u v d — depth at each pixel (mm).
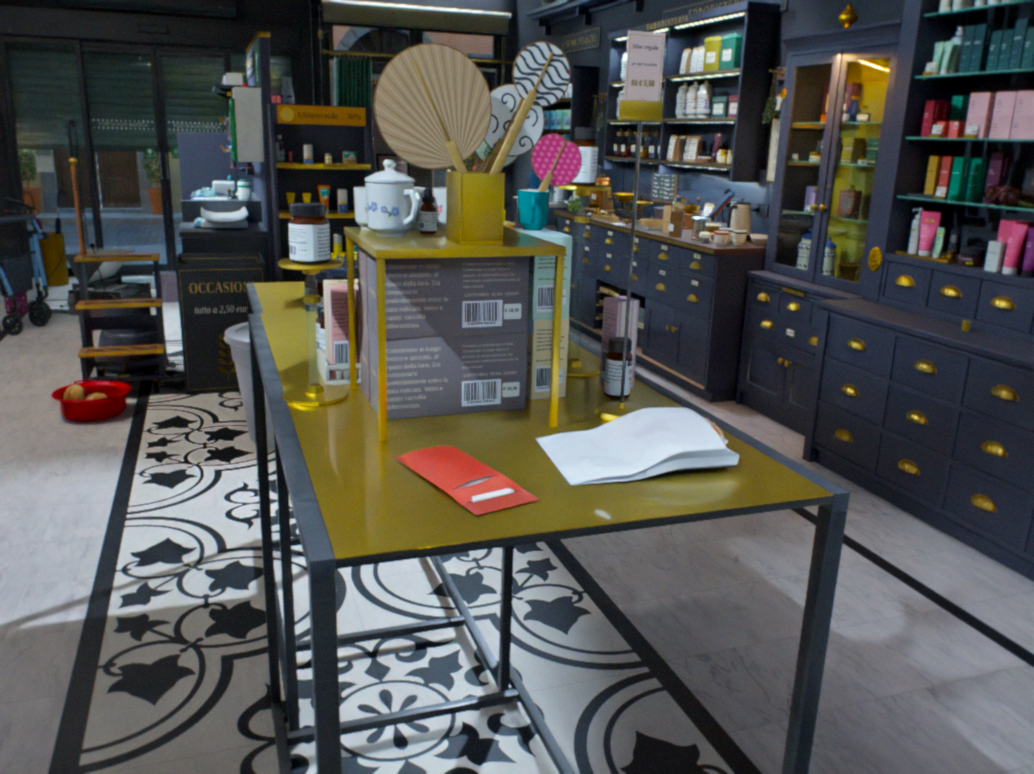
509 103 1171
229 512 3415
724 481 1068
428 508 966
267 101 5064
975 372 3203
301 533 909
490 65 9324
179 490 3607
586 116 7443
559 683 2409
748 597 2894
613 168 6948
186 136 6283
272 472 3825
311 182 5235
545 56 1136
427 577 2962
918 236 3818
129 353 4754
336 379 1420
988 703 2377
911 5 3647
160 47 8243
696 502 1004
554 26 8229
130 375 4828
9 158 8028
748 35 5032
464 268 1235
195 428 4352
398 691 2354
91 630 2593
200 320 4799
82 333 4780
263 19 8391
